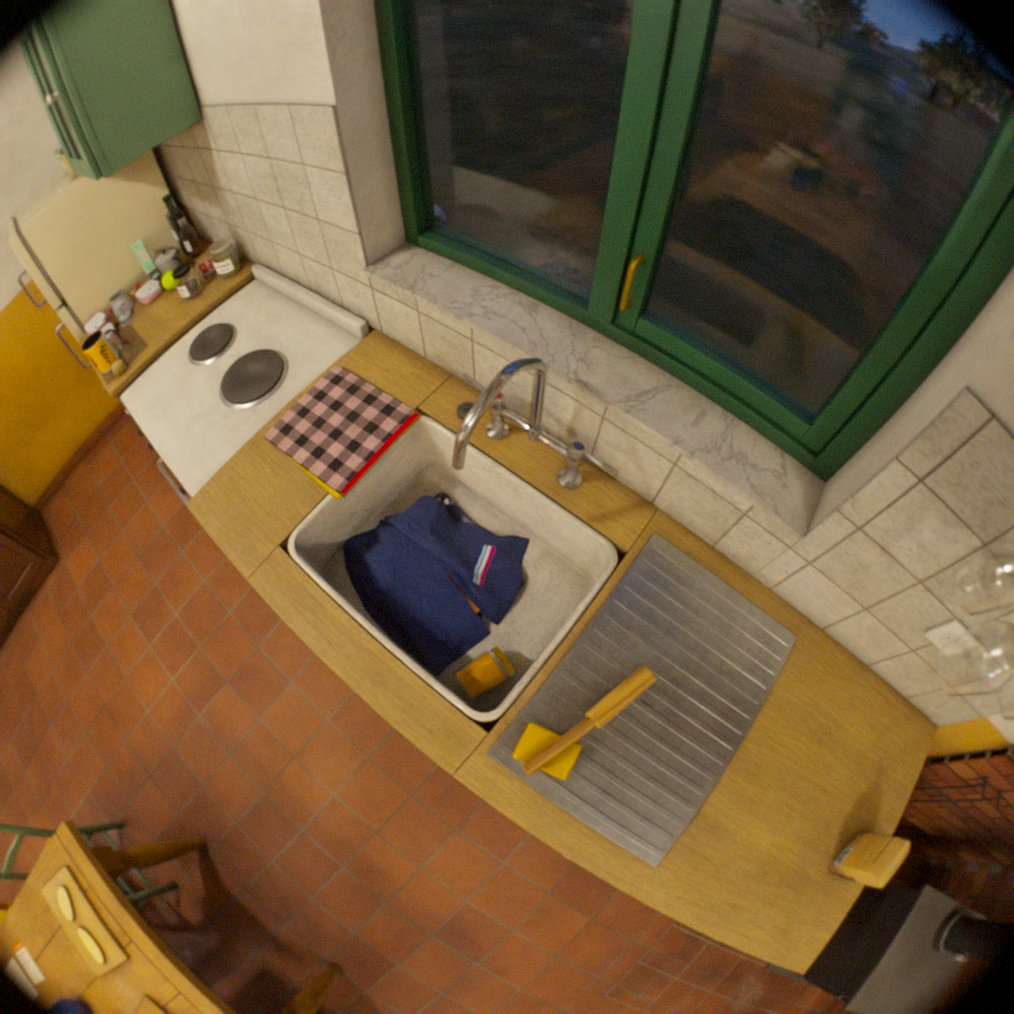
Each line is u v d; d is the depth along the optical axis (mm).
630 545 899
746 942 549
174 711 1544
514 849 1379
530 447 991
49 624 1656
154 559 1824
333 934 1200
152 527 1891
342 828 1398
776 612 835
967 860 877
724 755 717
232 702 1579
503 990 1113
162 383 1132
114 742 1455
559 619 1027
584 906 1273
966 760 641
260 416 1066
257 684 1616
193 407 1087
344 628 831
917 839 1086
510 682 969
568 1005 1071
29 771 1310
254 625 1715
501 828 1414
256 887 1260
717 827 666
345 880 1307
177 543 1859
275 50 530
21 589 1608
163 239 1325
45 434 1770
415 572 1017
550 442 895
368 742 1542
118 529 1885
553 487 951
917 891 656
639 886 627
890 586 601
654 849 647
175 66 614
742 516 769
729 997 1011
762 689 765
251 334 1194
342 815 1419
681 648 802
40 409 1675
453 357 1017
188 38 558
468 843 1389
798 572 758
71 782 1336
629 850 652
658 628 818
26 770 1308
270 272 1245
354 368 1089
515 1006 1076
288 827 1384
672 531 911
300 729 1551
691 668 789
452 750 742
